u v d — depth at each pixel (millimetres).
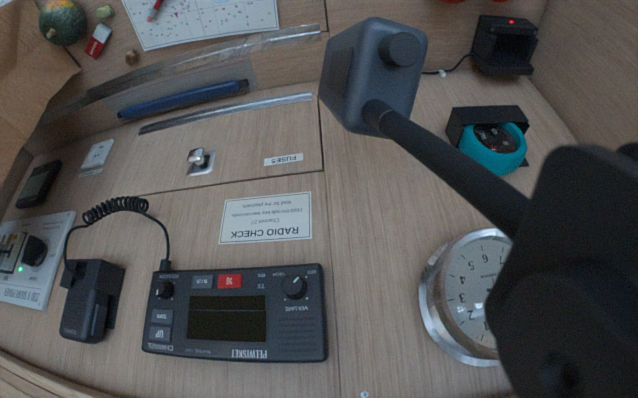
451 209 260
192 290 232
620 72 185
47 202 371
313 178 305
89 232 315
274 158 328
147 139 399
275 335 203
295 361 191
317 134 341
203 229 290
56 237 308
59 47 274
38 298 256
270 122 367
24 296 260
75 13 228
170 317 218
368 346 206
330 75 162
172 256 277
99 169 385
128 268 276
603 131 232
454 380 178
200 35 315
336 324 220
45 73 263
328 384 193
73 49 292
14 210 384
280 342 199
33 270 282
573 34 239
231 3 284
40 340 233
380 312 220
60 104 372
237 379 203
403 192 279
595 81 227
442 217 258
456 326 174
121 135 426
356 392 187
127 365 214
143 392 199
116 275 258
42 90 256
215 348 202
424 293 218
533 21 292
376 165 303
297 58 370
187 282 237
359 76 114
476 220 250
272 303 218
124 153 394
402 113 123
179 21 293
